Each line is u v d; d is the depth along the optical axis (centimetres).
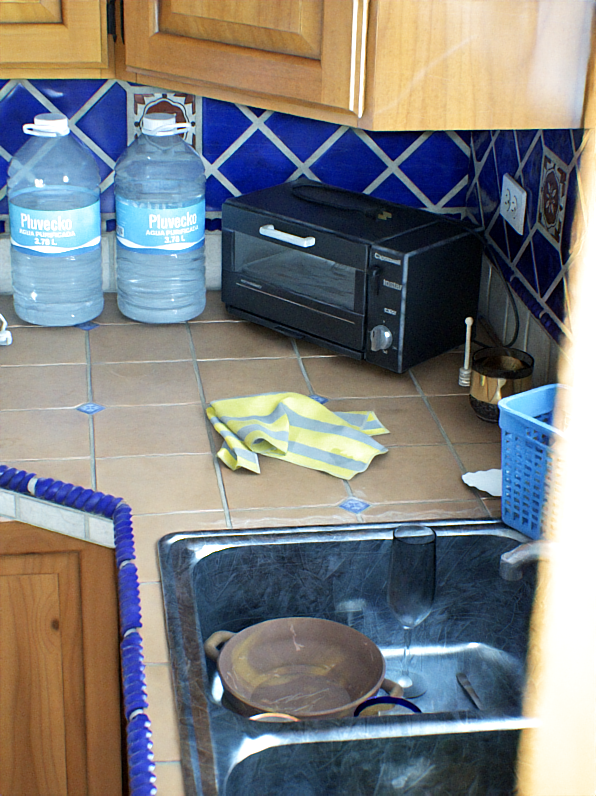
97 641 222.3
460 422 218.8
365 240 228.9
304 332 242.8
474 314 242.1
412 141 261.6
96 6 213.1
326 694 179.8
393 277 225.9
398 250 224.5
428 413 221.4
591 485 23.3
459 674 188.0
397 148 261.8
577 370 23.8
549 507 181.6
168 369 234.1
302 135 258.3
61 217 240.9
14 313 254.5
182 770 144.3
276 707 177.3
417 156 262.8
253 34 200.1
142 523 188.6
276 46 198.8
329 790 150.8
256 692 179.9
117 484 198.2
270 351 242.0
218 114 254.7
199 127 255.4
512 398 185.3
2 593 216.8
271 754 148.0
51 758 229.9
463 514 193.1
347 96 193.2
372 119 194.5
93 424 215.2
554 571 25.3
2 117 249.8
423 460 207.1
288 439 211.1
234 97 207.4
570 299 211.7
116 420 216.4
